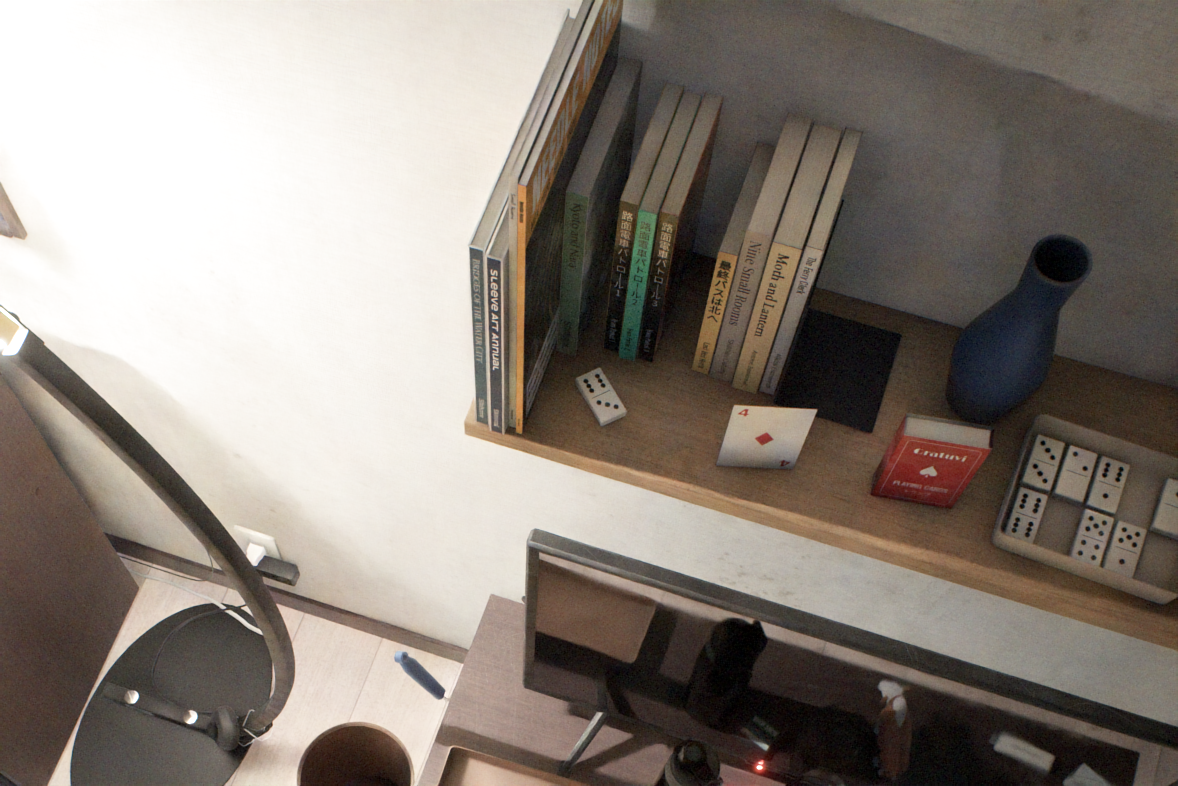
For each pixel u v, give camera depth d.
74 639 2.124
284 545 2.053
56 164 1.318
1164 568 1.027
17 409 1.741
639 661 1.518
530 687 1.727
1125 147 0.884
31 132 1.282
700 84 0.956
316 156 1.173
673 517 1.557
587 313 1.078
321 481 1.793
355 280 1.329
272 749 2.218
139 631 2.283
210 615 2.282
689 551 1.622
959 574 1.034
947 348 1.089
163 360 1.624
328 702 2.241
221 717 2.073
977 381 1.009
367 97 1.083
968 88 0.883
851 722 1.474
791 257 0.919
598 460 1.064
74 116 1.237
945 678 1.295
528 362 0.993
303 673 2.257
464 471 1.627
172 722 2.226
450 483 1.670
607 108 0.934
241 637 2.270
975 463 0.980
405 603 2.108
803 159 0.931
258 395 1.625
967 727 1.382
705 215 1.077
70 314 1.596
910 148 0.945
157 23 1.085
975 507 1.047
